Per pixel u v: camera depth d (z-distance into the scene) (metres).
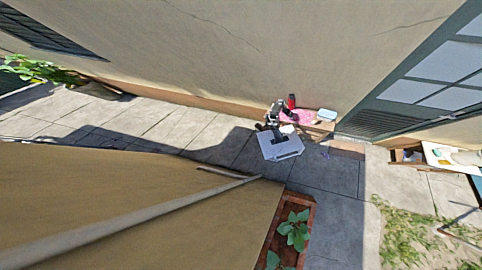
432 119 0.959
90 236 0.232
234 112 1.871
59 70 1.700
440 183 1.512
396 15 0.411
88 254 0.225
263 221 0.490
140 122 1.932
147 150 1.663
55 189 0.381
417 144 1.323
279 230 0.936
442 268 1.089
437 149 1.168
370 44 0.516
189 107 2.143
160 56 0.945
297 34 0.546
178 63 0.979
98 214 0.324
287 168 1.570
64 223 0.275
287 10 0.469
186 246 0.292
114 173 0.601
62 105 2.097
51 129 1.816
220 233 0.363
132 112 2.047
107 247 0.246
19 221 0.255
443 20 0.397
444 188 1.479
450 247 1.171
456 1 0.353
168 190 0.559
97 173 0.557
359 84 0.745
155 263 0.238
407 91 0.762
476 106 0.737
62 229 0.260
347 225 1.249
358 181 1.505
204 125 1.929
